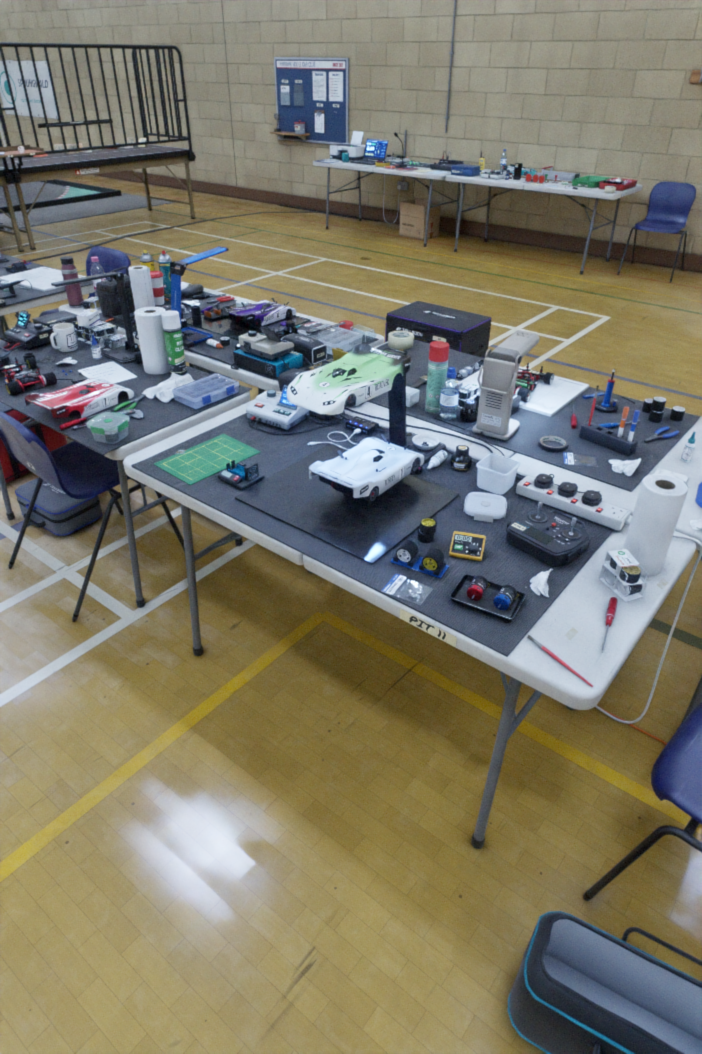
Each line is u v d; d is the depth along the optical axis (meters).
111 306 3.169
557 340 5.165
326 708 2.238
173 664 2.397
